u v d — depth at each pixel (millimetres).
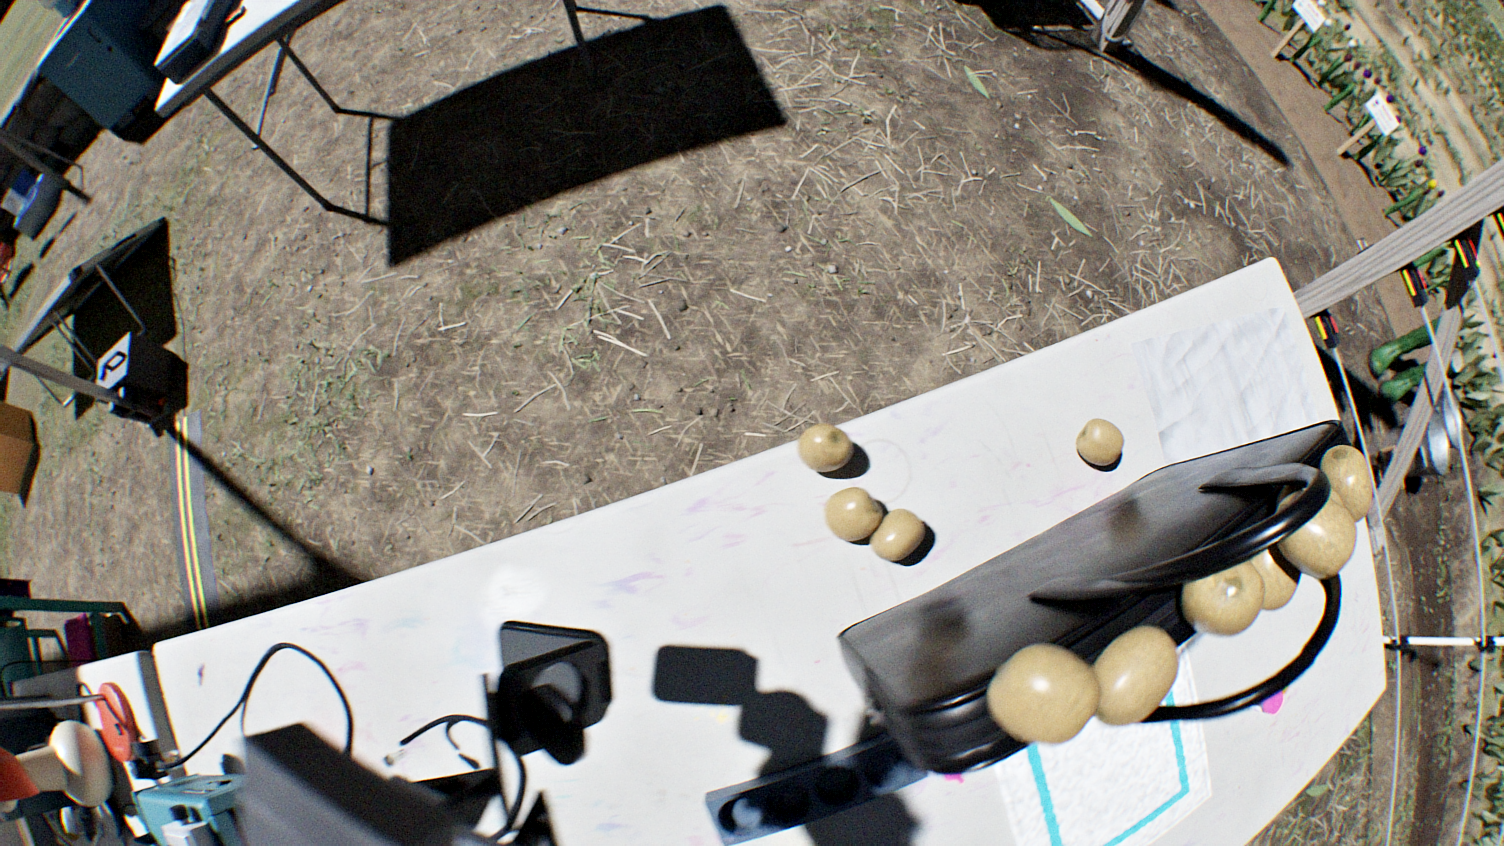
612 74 1547
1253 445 369
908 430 543
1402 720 948
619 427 1294
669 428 1294
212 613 1132
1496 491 1059
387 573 1200
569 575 509
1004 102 1541
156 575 1149
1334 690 456
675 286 1375
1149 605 239
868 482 532
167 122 1649
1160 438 542
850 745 473
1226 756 449
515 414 1299
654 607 503
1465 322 1290
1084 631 237
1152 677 191
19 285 1468
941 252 1405
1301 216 1507
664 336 1345
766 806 438
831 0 1639
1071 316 1371
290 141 1535
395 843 93
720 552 516
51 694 391
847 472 534
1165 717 195
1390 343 1316
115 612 1065
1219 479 310
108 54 1199
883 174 1459
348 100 1568
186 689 446
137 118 1684
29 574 1066
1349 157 1437
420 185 1459
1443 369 719
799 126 1495
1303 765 432
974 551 516
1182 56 1675
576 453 1279
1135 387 556
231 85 1662
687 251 1398
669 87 1530
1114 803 442
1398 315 1366
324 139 1526
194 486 1222
